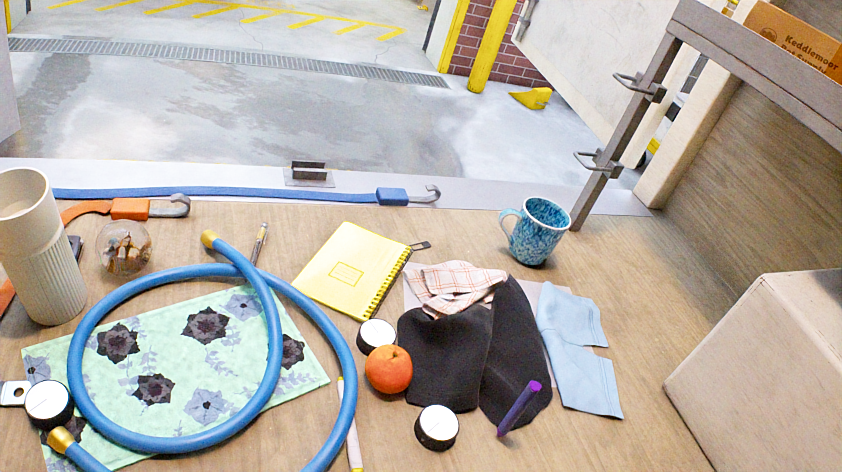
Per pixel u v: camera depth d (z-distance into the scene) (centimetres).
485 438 58.6
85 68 205.3
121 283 59.9
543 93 306.2
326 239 77.9
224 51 254.4
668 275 98.2
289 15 325.6
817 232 83.7
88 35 231.2
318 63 273.9
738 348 60.7
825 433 48.6
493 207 98.3
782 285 57.1
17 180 45.4
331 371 59.9
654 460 62.1
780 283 57.4
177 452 45.3
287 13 327.9
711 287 99.6
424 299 73.5
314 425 53.7
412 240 83.7
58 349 49.5
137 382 50.2
